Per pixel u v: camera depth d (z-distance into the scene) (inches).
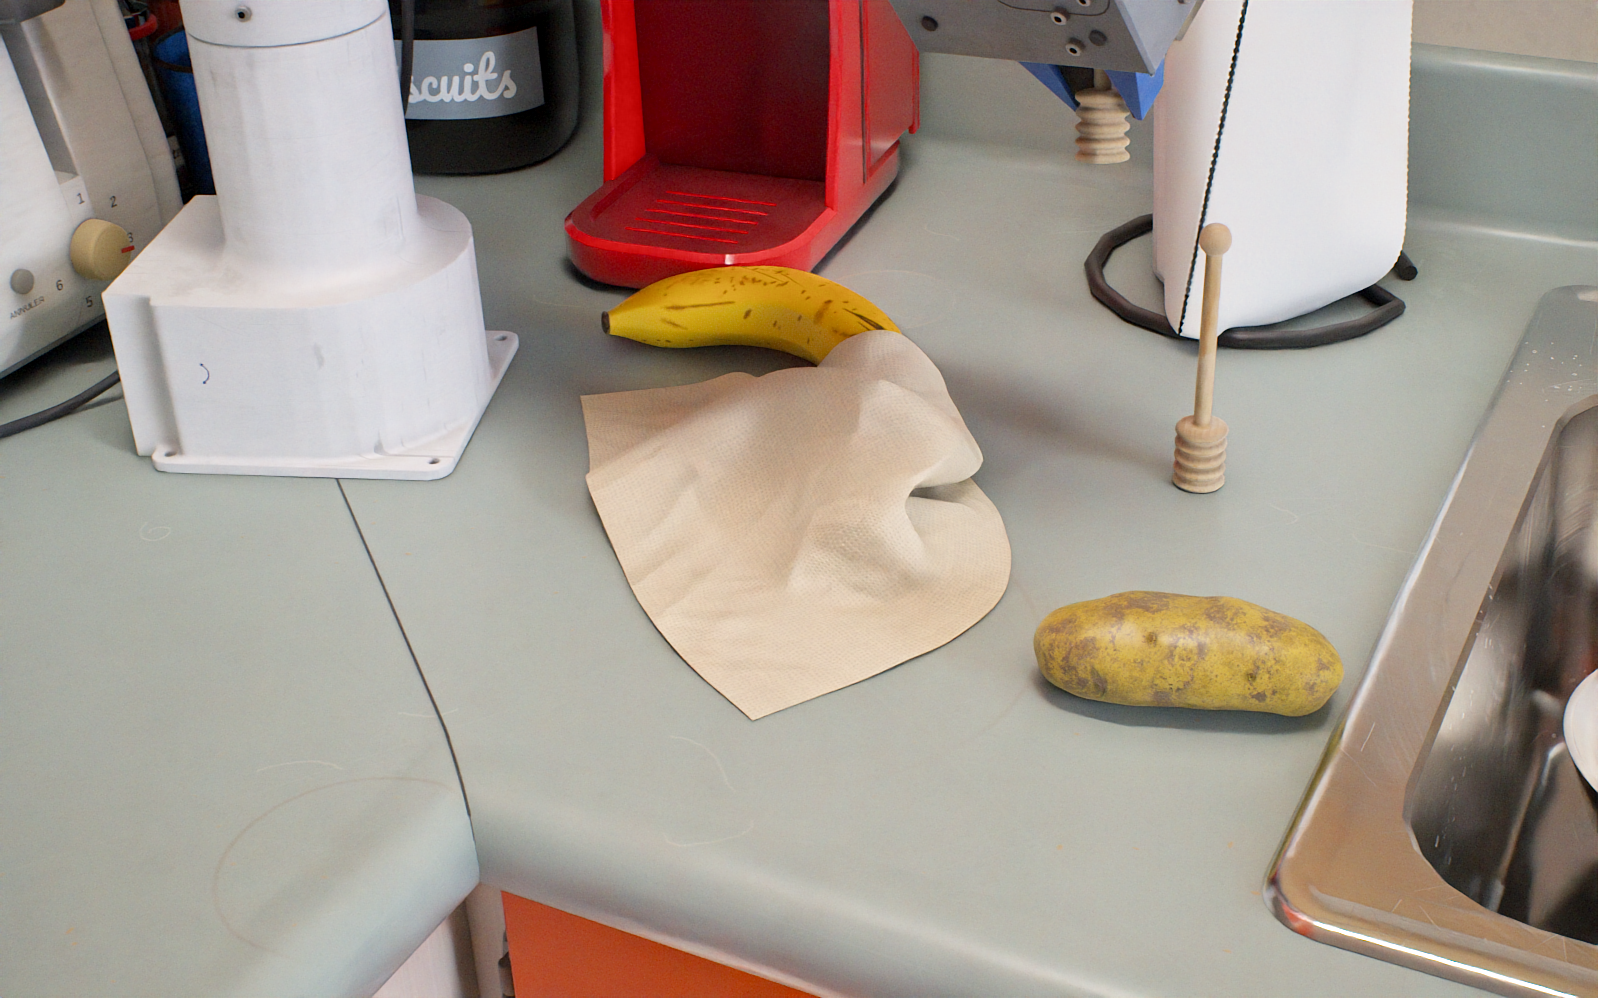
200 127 39.54
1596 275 38.91
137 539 32.87
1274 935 24.23
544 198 44.16
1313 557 31.06
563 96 45.72
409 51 34.67
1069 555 31.38
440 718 28.47
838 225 40.64
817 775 27.10
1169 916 24.57
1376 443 33.89
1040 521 32.25
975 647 29.43
